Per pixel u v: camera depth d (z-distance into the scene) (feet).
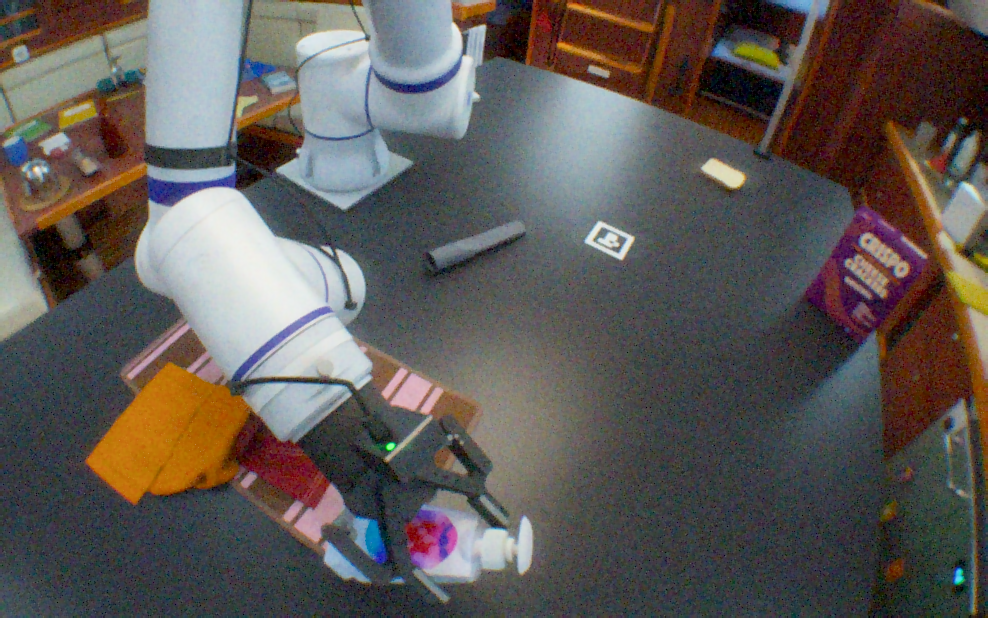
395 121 2.724
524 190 3.212
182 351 2.038
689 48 8.664
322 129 2.866
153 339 2.090
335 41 2.728
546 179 3.332
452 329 2.254
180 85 1.289
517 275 2.559
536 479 1.644
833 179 6.500
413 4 1.900
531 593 1.288
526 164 3.485
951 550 1.191
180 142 1.344
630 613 1.191
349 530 0.925
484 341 2.198
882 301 1.864
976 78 3.947
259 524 1.456
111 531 1.326
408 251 2.691
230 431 1.652
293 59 8.616
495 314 2.334
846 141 6.079
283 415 0.955
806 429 1.690
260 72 6.241
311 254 1.366
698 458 1.660
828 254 2.717
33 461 1.470
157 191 1.396
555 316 2.326
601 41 9.469
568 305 2.385
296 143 7.386
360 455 0.867
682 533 1.409
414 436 0.822
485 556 0.948
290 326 1.008
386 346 2.161
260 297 1.019
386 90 2.499
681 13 8.420
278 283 1.061
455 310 2.351
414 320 2.293
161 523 1.396
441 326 2.267
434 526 1.054
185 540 1.362
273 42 8.531
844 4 6.061
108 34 7.294
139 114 5.359
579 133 3.935
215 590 1.232
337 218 2.909
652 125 4.169
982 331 1.939
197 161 1.381
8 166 4.378
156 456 1.582
